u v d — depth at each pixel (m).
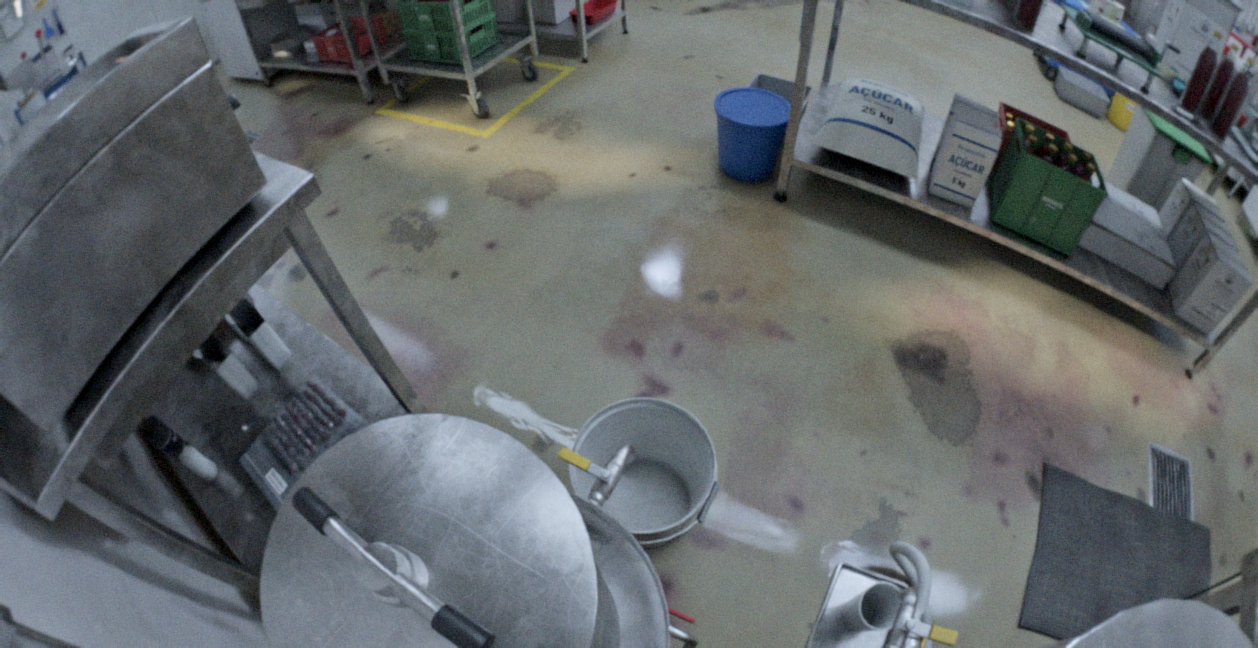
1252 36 1.802
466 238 1.816
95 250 0.390
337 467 0.420
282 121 2.594
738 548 1.134
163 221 0.478
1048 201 1.357
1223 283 1.027
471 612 0.342
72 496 0.384
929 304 1.569
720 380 1.427
